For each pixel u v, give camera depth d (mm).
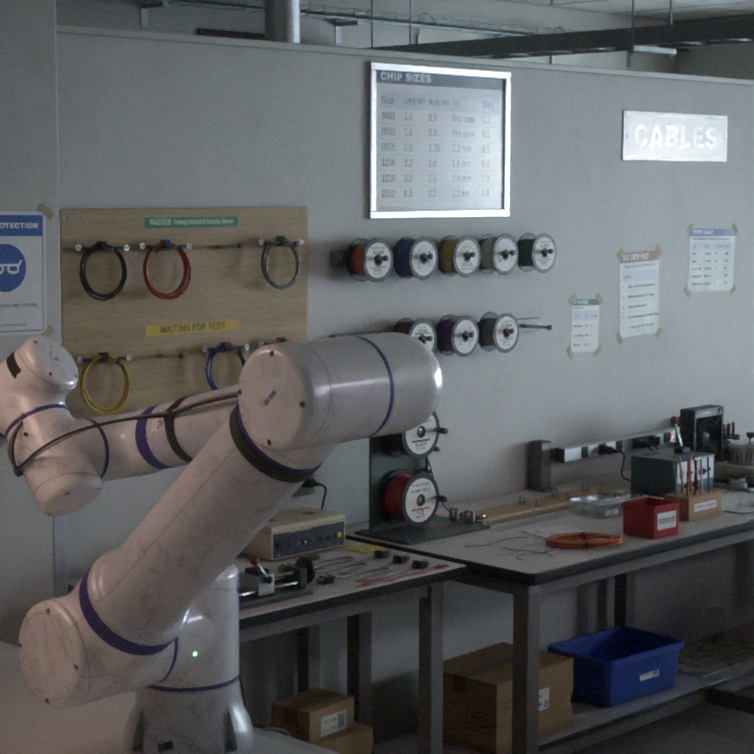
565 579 4365
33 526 3919
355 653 4705
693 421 5518
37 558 3934
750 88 6032
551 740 4803
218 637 2567
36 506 3920
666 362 5803
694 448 5527
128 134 4130
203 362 4331
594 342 5507
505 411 5220
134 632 2360
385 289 4804
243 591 3898
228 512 2205
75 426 2534
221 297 4356
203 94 4284
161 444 2511
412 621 4997
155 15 7639
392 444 4586
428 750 4289
